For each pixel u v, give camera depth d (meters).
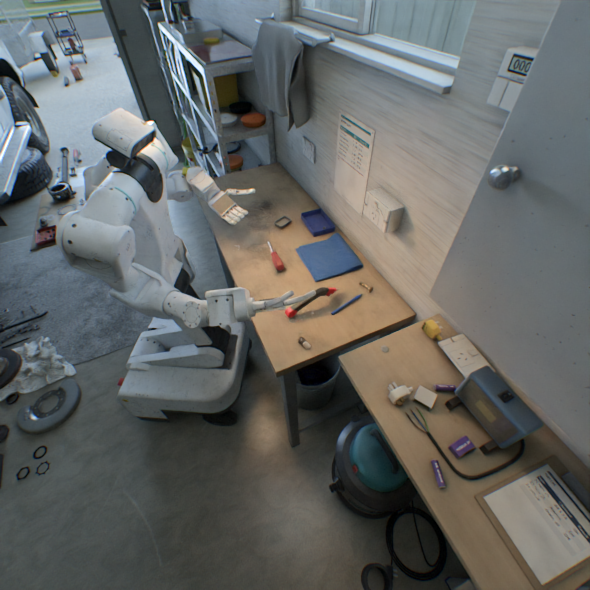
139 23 3.159
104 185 0.765
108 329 2.150
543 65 0.365
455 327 0.878
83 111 5.131
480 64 0.583
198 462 1.577
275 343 0.971
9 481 1.556
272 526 1.392
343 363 0.828
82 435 1.689
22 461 1.615
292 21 1.231
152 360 1.503
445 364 0.813
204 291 2.352
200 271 2.498
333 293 1.097
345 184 1.172
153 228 0.932
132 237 0.792
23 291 2.429
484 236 0.513
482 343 0.593
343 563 1.299
